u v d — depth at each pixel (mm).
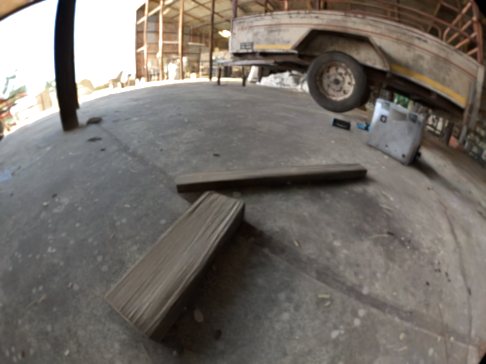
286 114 1014
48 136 753
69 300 132
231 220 241
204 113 913
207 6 6985
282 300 175
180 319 152
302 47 1361
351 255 223
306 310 162
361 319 140
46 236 199
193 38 10888
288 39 1442
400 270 185
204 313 161
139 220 267
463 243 183
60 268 163
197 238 212
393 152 568
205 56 11824
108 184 344
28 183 320
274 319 156
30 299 102
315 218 291
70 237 212
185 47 10858
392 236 245
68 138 653
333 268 207
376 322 131
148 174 385
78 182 343
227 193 340
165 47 9720
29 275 129
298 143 593
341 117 1236
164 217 278
